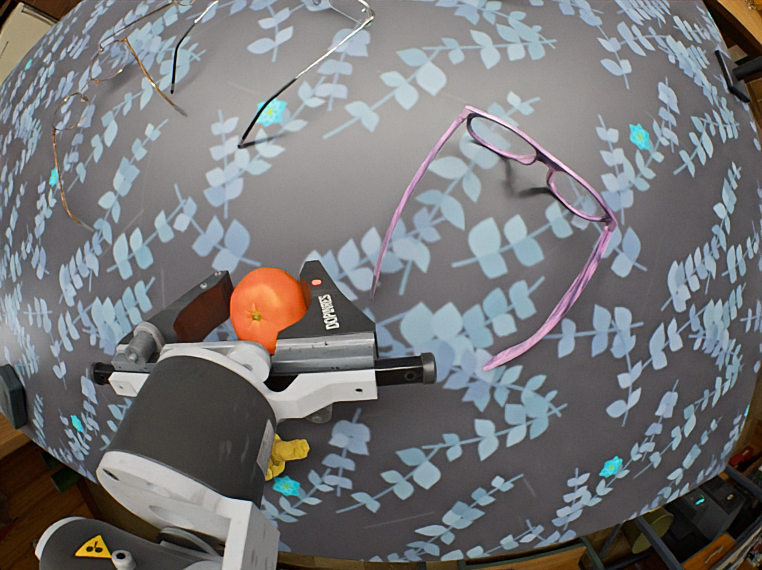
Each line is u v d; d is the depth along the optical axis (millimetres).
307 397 116
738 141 182
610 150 199
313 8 195
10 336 248
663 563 887
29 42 351
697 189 196
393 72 201
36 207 224
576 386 219
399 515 237
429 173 208
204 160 212
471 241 212
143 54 202
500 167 205
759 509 579
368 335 133
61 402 248
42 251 228
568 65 192
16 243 231
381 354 222
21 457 725
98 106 209
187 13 196
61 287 231
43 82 205
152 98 208
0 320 247
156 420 75
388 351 221
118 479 62
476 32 194
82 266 227
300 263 218
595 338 215
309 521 242
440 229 212
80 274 228
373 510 237
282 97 205
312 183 212
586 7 182
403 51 198
